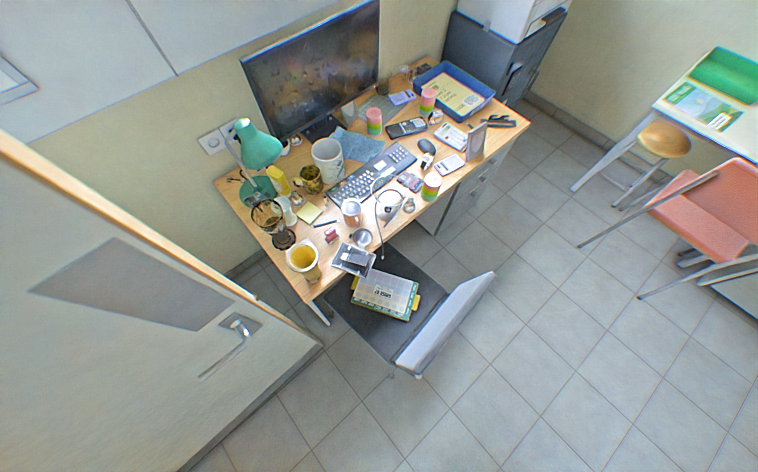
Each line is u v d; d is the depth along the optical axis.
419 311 1.222
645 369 1.534
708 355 1.562
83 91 0.729
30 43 0.619
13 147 0.220
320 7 0.978
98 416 0.517
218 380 0.818
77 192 0.261
